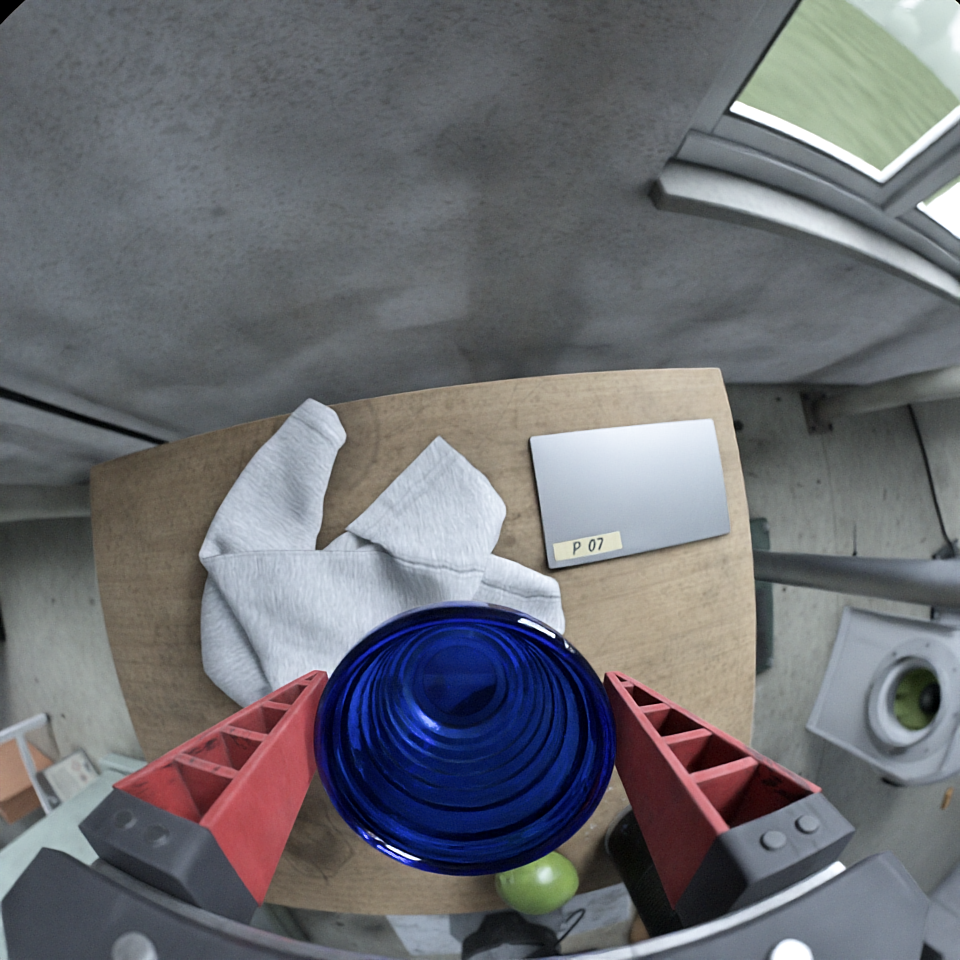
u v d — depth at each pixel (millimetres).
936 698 680
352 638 243
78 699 911
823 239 337
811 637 1122
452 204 344
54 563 948
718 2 98
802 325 679
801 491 1154
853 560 586
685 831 52
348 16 116
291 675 226
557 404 285
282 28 110
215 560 223
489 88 201
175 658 251
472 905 249
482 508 261
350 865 246
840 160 255
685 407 292
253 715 81
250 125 182
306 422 263
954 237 294
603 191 337
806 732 1098
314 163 247
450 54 164
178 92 123
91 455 765
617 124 240
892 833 1101
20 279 184
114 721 925
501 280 511
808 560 717
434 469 274
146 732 241
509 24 141
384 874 247
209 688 252
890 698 812
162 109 129
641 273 511
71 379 409
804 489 1155
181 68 106
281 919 827
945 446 1271
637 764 79
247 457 268
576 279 524
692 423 289
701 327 712
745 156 290
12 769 636
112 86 89
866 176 263
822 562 670
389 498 270
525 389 284
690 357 893
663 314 652
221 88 138
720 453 292
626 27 137
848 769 1102
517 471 280
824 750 1099
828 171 281
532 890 204
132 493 257
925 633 748
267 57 128
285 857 241
